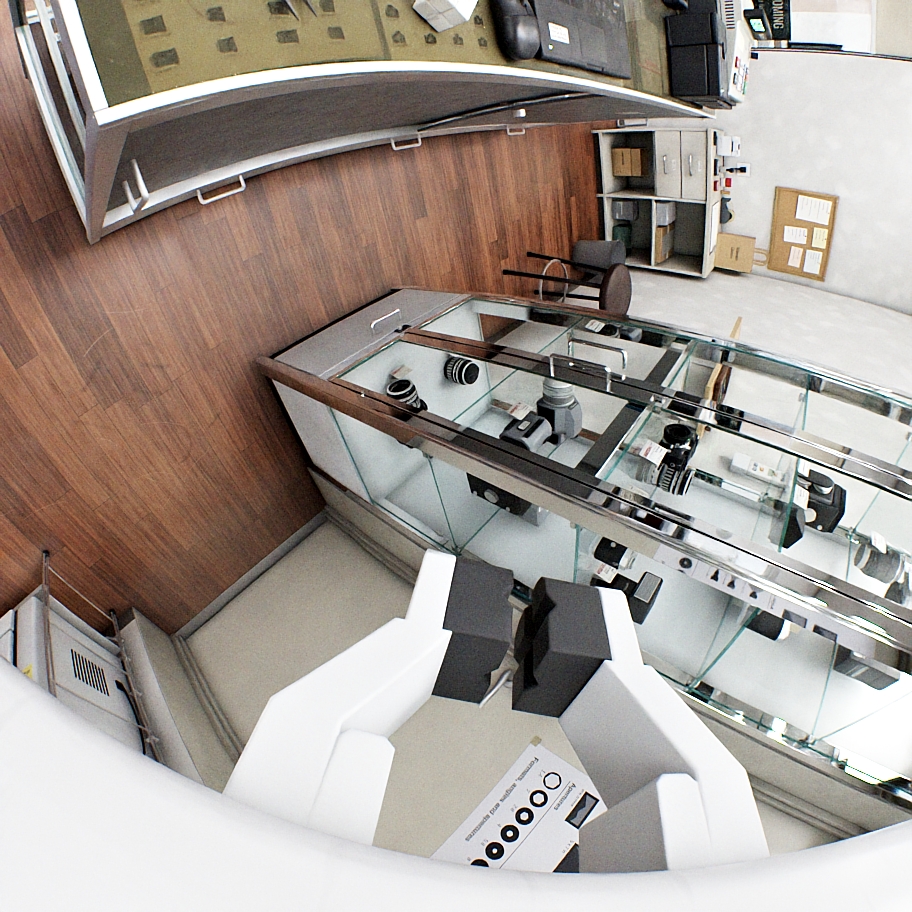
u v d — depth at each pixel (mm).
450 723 926
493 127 1252
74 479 832
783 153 1626
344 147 894
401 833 719
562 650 51
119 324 820
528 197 1819
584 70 456
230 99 217
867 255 1602
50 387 727
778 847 502
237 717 987
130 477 961
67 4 97
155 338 907
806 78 1258
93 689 648
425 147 1298
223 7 161
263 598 1326
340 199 1157
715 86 619
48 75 332
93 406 829
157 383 950
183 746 699
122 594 1010
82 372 782
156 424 982
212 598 1279
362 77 272
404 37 264
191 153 422
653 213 2116
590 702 51
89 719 556
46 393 722
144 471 990
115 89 146
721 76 605
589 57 425
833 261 1784
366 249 1304
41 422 729
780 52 1254
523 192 1779
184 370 999
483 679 55
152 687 822
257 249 1032
